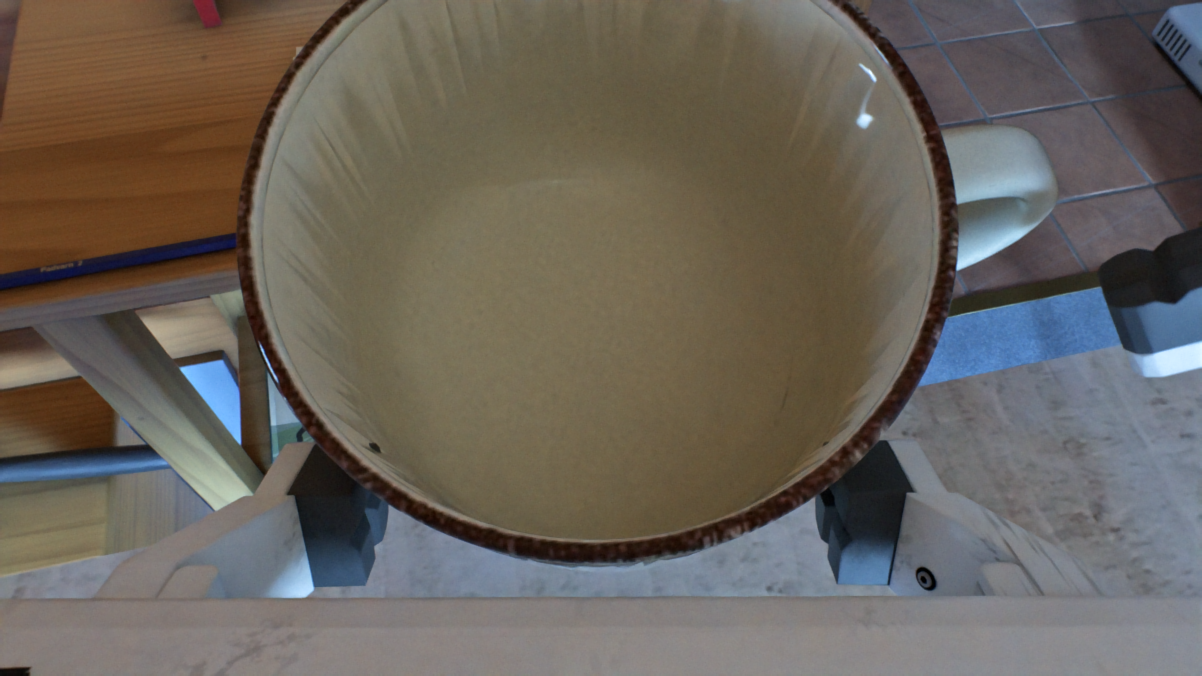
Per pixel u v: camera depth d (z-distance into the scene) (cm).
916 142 13.6
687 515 18.3
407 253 19.6
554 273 20.6
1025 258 136.1
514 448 19.3
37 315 39.8
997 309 130.8
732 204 20.4
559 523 18.4
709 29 16.4
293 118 13.9
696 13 16.2
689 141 19.9
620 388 19.7
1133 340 13.8
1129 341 13.9
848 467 11.8
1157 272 13.9
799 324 19.5
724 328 20.1
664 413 19.5
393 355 19.1
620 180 21.0
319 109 14.5
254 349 74.0
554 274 20.6
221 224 41.5
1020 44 162.9
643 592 26.9
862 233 16.2
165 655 8.7
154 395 49.4
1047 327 129.3
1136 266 14.2
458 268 20.5
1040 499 28.9
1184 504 28.9
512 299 20.4
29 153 43.6
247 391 71.9
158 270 40.0
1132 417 30.6
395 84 16.1
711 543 11.5
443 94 17.3
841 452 11.8
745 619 9.1
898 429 30.1
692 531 11.5
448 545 27.6
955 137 14.7
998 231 17.2
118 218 41.6
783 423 18.8
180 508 88.2
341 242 16.6
